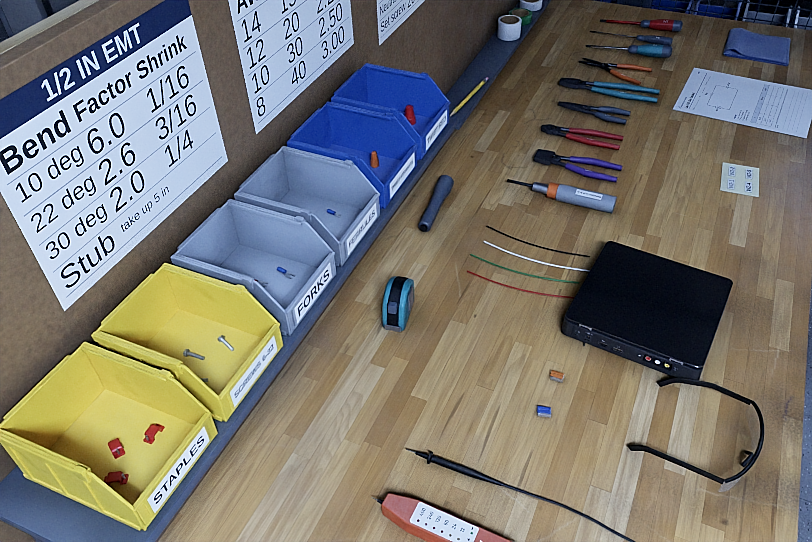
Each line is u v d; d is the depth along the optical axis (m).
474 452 0.992
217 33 0.750
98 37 0.609
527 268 1.260
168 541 0.911
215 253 0.821
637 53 1.815
